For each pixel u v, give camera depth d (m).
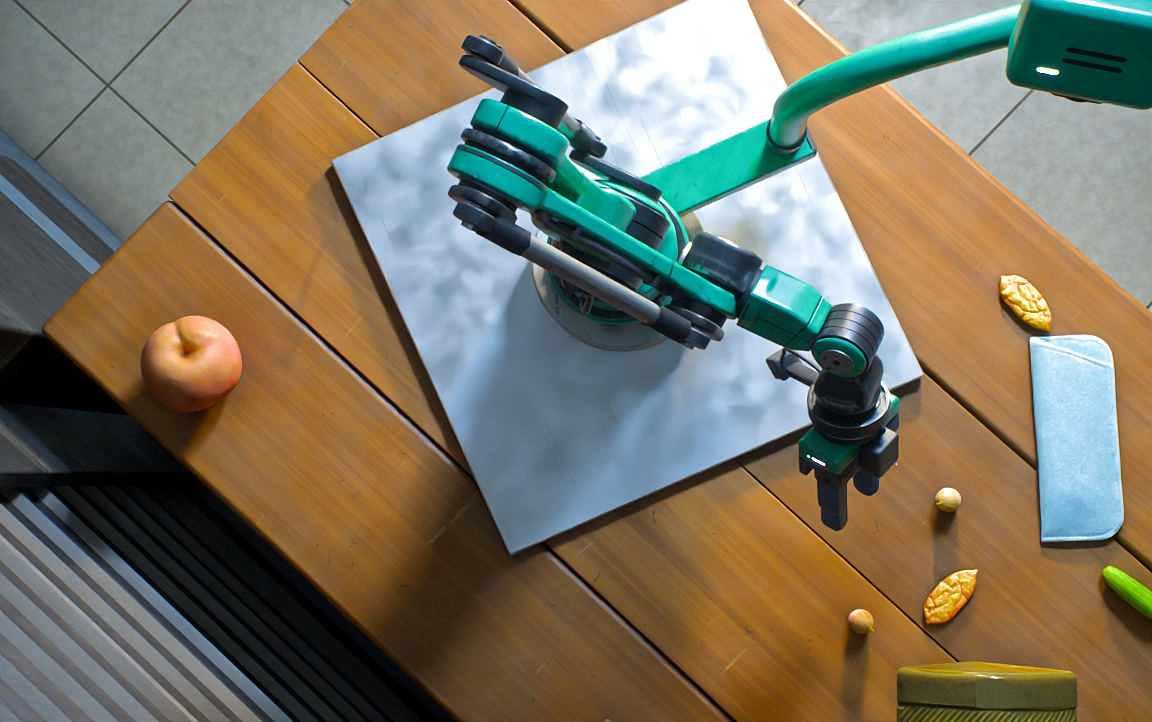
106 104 2.575
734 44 1.581
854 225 1.576
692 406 1.566
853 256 1.564
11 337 1.590
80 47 2.582
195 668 1.567
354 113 1.617
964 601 1.546
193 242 1.615
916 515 1.559
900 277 1.571
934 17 2.504
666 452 1.565
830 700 1.555
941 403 1.563
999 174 2.486
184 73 2.570
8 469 1.524
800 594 1.562
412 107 1.609
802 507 1.566
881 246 1.574
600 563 1.575
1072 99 1.168
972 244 1.569
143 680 1.437
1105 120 2.480
